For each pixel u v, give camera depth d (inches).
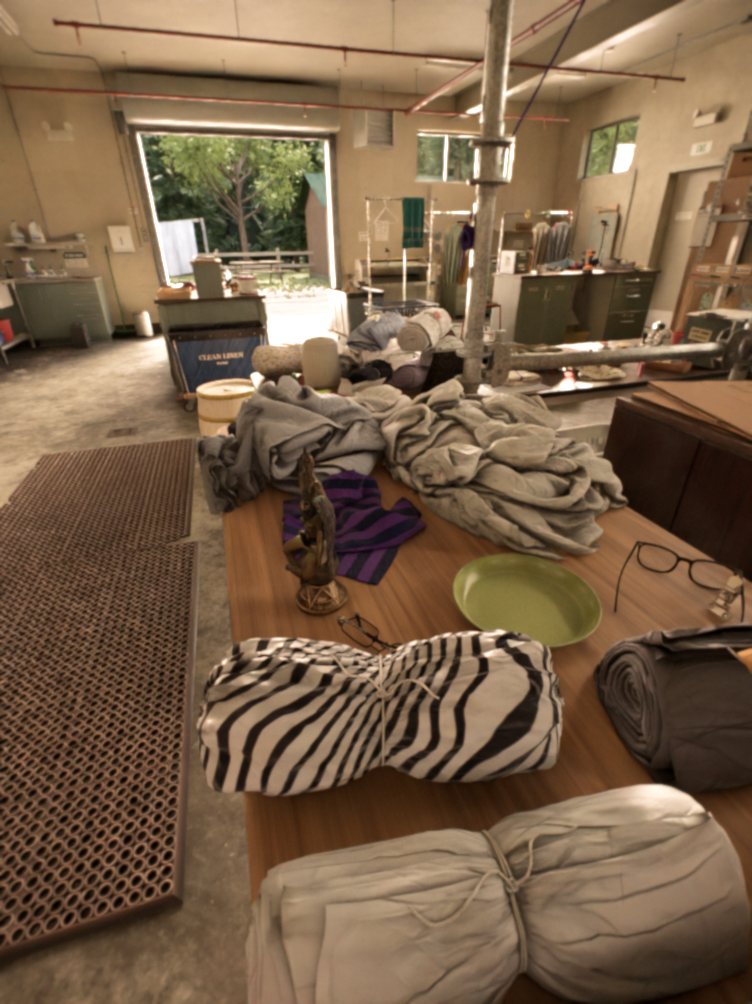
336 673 17.97
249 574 31.02
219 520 97.07
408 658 18.72
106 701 58.73
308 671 17.89
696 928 13.08
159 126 261.32
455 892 12.69
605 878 12.95
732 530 40.56
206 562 84.23
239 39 170.73
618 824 14.35
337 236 311.90
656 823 14.00
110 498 105.60
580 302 234.00
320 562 25.80
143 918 39.66
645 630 26.01
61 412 163.10
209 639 67.71
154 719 55.85
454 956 12.19
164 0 176.93
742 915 13.47
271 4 181.32
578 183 322.11
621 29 183.36
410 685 17.58
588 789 18.54
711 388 50.35
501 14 45.26
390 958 11.96
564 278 208.55
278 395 43.40
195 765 51.29
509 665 18.09
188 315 164.68
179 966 36.98
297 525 35.73
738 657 17.80
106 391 186.12
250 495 39.71
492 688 17.32
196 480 113.87
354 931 12.13
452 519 36.04
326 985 11.83
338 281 324.71
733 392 48.94
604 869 13.02
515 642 18.79
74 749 52.67
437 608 27.85
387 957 11.93
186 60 234.20
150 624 70.12
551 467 35.95
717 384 51.70
